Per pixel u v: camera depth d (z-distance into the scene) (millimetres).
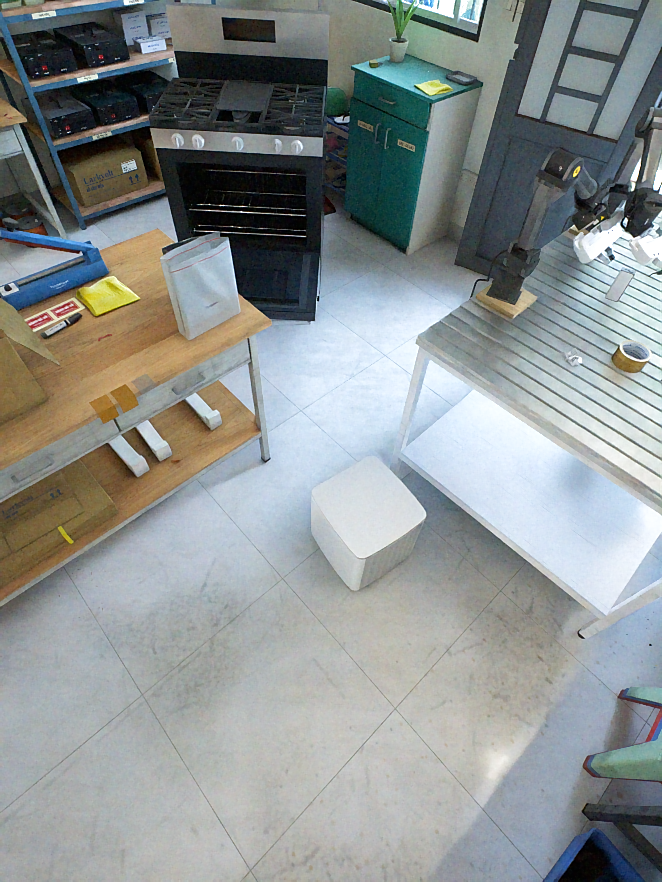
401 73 2670
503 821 1449
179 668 1661
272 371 2519
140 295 1596
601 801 1488
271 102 2241
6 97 2889
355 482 1752
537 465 1952
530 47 2199
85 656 1672
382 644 1735
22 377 1176
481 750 1555
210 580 1848
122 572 1853
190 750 1523
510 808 1468
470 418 2085
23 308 1534
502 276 1555
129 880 1338
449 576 1897
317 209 2399
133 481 1817
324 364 2565
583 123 2304
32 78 2591
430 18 2686
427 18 2696
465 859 1394
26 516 1641
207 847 1386
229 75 2445
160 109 2134
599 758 1481
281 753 1528
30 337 1279
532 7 2104
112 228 3247
